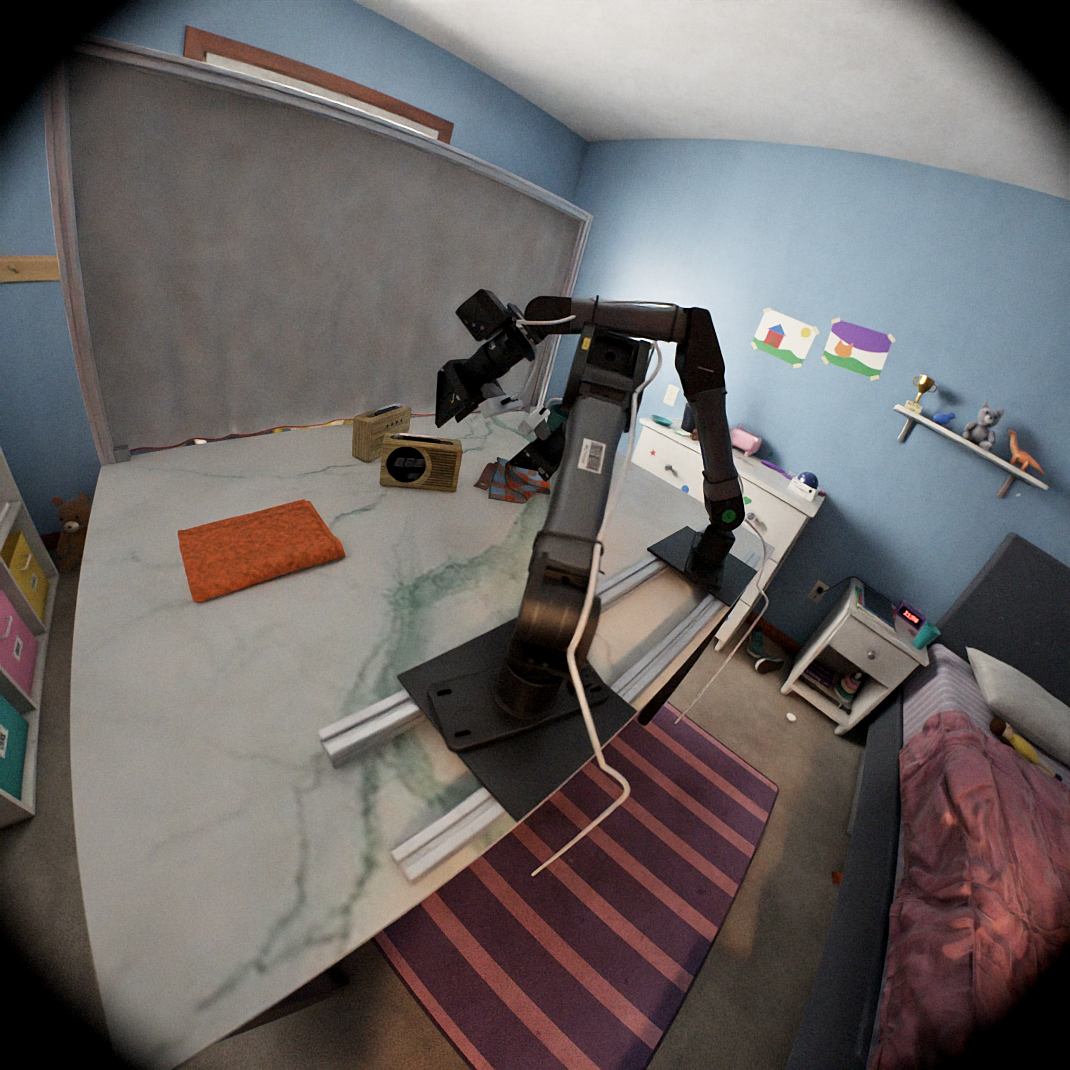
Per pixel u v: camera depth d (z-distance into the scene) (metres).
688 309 0.508
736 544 0.933
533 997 0.614
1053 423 0.915
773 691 1.676
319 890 0.223
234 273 0.601
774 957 0.723
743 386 1.845
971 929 0.388
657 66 1.075
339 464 0.787
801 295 1.510
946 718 0.898
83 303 0.417
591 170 2.030
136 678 0.301
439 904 0.758
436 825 0.273
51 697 0.770
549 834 0.984
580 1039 0.547
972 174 0.857
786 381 1.684
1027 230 0.797
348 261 0.762
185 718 0.293
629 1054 0.526
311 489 0.684
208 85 0.367
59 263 0.358
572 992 0.634
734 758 1.321
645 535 0.849
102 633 0.320
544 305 0.539
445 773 0.341
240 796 0.259
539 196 0.921
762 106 1.104
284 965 0.172
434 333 1.017
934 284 1.103
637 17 0.836
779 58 0.815
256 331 0.698
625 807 1.098
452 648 0.477
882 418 1.411
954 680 1.087
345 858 0.250
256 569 0.460
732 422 1.938
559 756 0.350
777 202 1.429
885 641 1.284
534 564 0.340
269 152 0.513
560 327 0.553
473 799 0.300
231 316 0.646
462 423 1.166
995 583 1.131
